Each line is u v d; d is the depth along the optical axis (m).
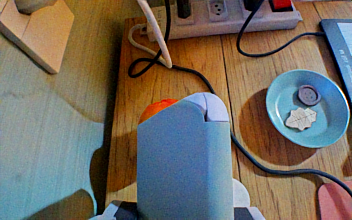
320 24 0.285
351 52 0.258
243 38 0.302
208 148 0.073
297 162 0.224
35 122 0.161
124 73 0.308
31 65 0.160
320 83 0.245
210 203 0.070
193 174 0.075
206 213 0.070
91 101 0.257
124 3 0.405
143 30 0.330
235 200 0.209
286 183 0.217
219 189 0.070
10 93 0.138
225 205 0.070
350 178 0.207
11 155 0.135
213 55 0.298
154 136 0.087
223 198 0.070
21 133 0.146
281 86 0.254
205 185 0.071
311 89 0.248
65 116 0.203
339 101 0.230
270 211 0.209
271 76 0.271
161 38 0.187
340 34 0.272
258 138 0.242
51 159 0.177
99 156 0.267
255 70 0.278
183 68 0.290
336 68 0.257
